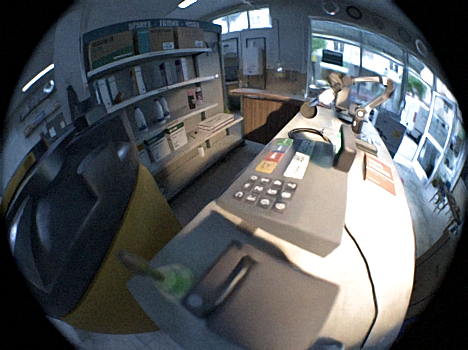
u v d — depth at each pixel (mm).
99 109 287
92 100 262
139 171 435
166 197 1412
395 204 268
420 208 900
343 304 137
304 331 76
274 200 284
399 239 183
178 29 759
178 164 1788
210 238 286
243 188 333
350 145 231
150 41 662
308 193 272
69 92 629
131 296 222
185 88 1429
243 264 159
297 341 68
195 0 1453
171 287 165
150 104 1179
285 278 133
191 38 909
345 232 255
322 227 208
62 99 630
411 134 2889
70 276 89
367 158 440
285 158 403
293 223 227
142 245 317
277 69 2690
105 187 216
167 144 1331
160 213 466
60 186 147
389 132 1549
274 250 256
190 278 211
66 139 222
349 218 280
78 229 137
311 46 2092
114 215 238
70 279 86
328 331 104
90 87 600
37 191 97
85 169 165
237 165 2023
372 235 227
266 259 153
